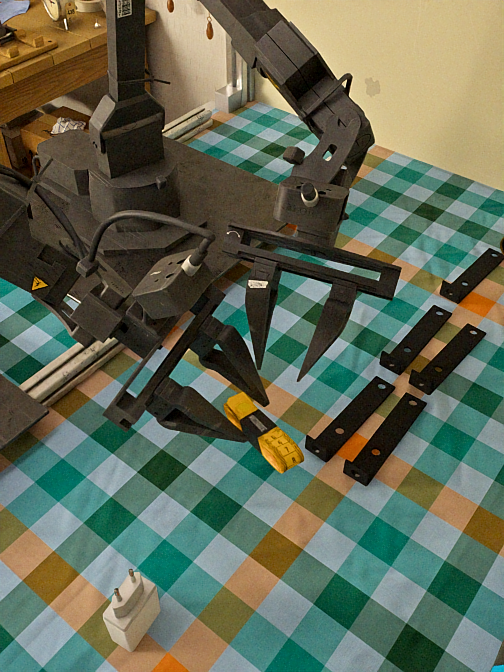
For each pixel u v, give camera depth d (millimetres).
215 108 1303
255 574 640
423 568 644
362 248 996
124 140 890
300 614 613
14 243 520
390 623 607
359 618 610
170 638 597
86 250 533
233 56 1259
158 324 537
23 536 666
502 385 808
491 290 931
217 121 1270
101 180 909
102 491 703
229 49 1250
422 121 1127
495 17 960
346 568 644
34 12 1909
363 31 1102
